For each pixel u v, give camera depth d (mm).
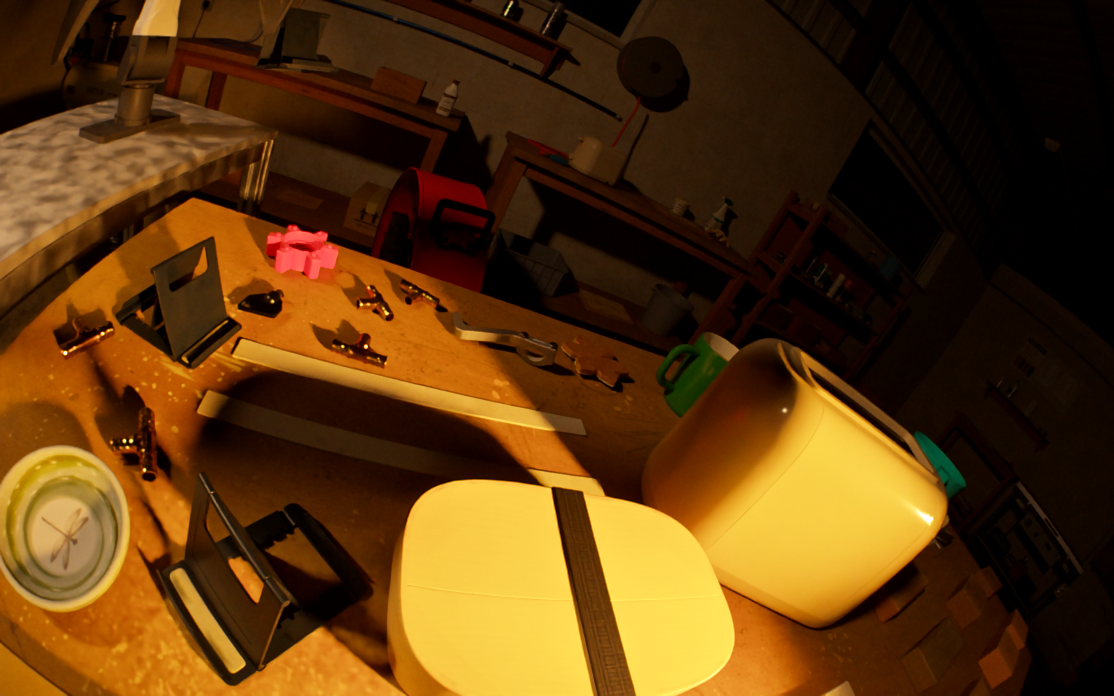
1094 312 4194
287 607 167
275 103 1846
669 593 214
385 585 208
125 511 128
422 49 1896
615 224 2666
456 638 147
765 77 2256
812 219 2463
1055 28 1322
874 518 256
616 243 2739
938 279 3525
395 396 334
